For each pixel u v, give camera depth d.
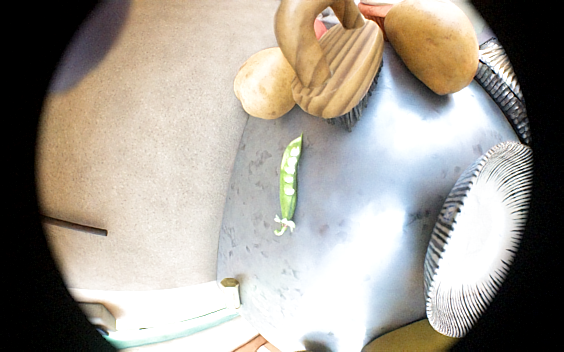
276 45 0.197
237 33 0.130
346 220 0.082
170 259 0.115
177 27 0.061
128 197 0.074
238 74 0.097
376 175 0.076
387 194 0.068
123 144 0.066
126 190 0.072
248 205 0.150
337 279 0.070
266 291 0.105
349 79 0.052
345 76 0.053
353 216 0.080
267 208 0.131
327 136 0.106
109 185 0.052
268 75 0.086
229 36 0.124
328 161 0.101
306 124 0.122
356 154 0.088
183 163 0.134
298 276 0.091
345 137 0.096
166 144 0.112
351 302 0.054
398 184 0.064
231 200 0.176
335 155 0.099
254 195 0.147
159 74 0.078
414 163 0.058
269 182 0.136
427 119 0.051
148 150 0.094
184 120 0.124
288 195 0.107
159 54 0.065
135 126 0.075
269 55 0.082
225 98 0.160
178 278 0.118
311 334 0.053
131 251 0.064
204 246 0.167
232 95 0.167
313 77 0.057
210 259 0.176
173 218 0.127
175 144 0.122
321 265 0.083
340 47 0.058
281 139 0.138
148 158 0.096
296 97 0.075
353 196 0.083
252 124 0.181
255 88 0.090
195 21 0.073
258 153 0.157
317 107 0.068
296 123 0.130
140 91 0.067
